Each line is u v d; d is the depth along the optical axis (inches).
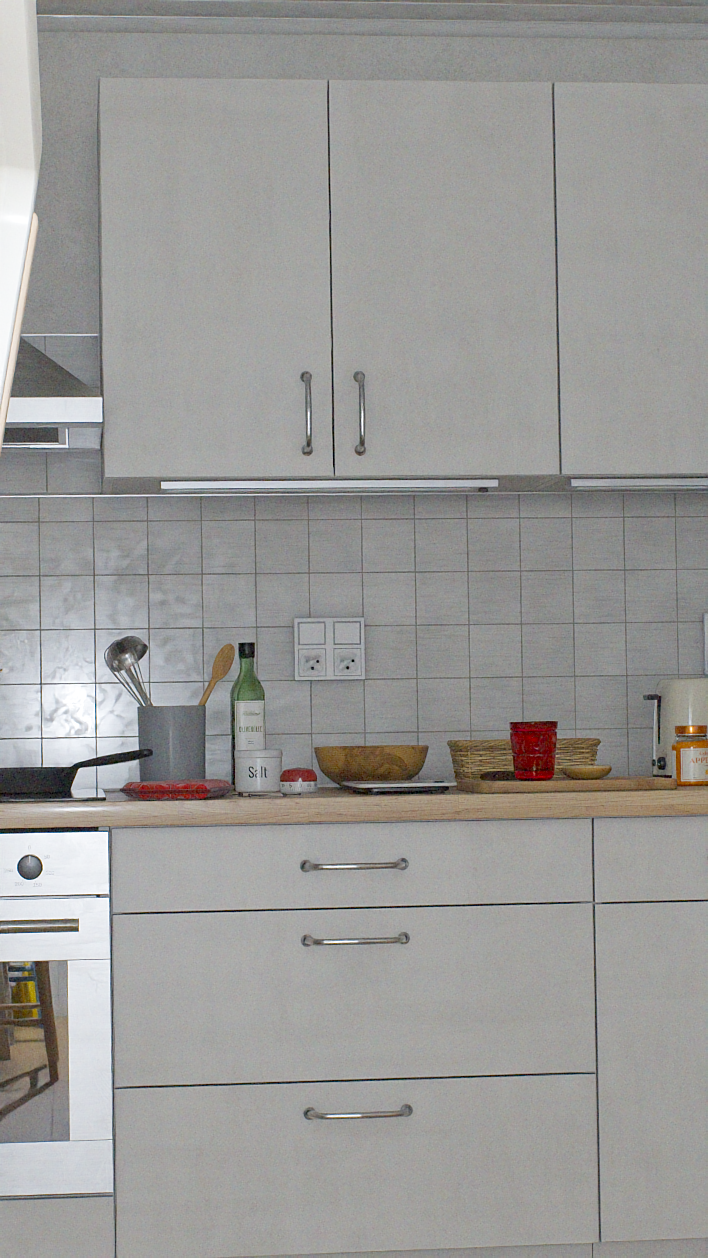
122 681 193.34
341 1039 171.58
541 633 196.86
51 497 193.21
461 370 183.08
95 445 189.28
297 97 182.45
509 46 198.43
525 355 183.61
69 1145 168.58
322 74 196.80
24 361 178.72
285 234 182.04
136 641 188.62
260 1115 170.84
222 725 194.03
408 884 172.39
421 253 183.04
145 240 180.97
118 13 193.18
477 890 172.88
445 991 172.43
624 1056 173.58
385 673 195.48
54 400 174.55
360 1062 171.66
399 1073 171.92
